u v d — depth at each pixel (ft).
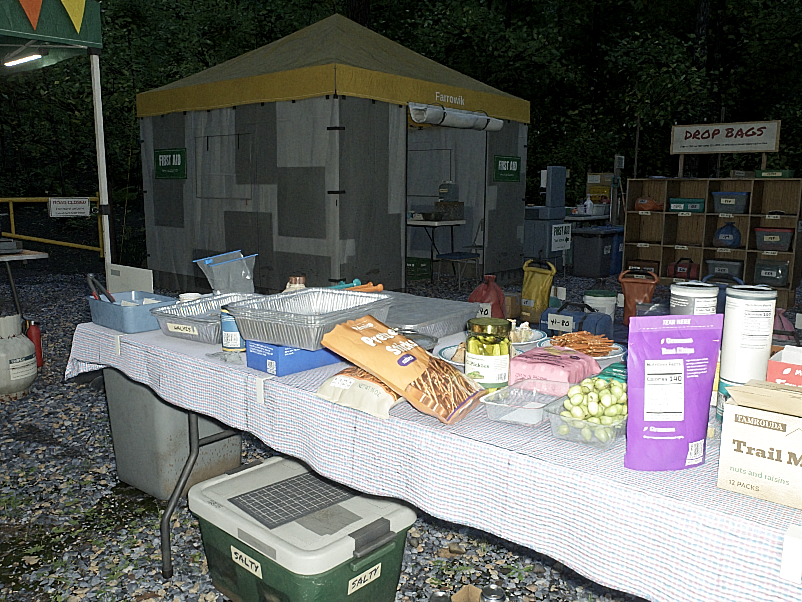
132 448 8.312
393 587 6.024
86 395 12.153
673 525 2.906
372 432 4.040
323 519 5.729
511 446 3.511
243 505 5.948
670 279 23.016
